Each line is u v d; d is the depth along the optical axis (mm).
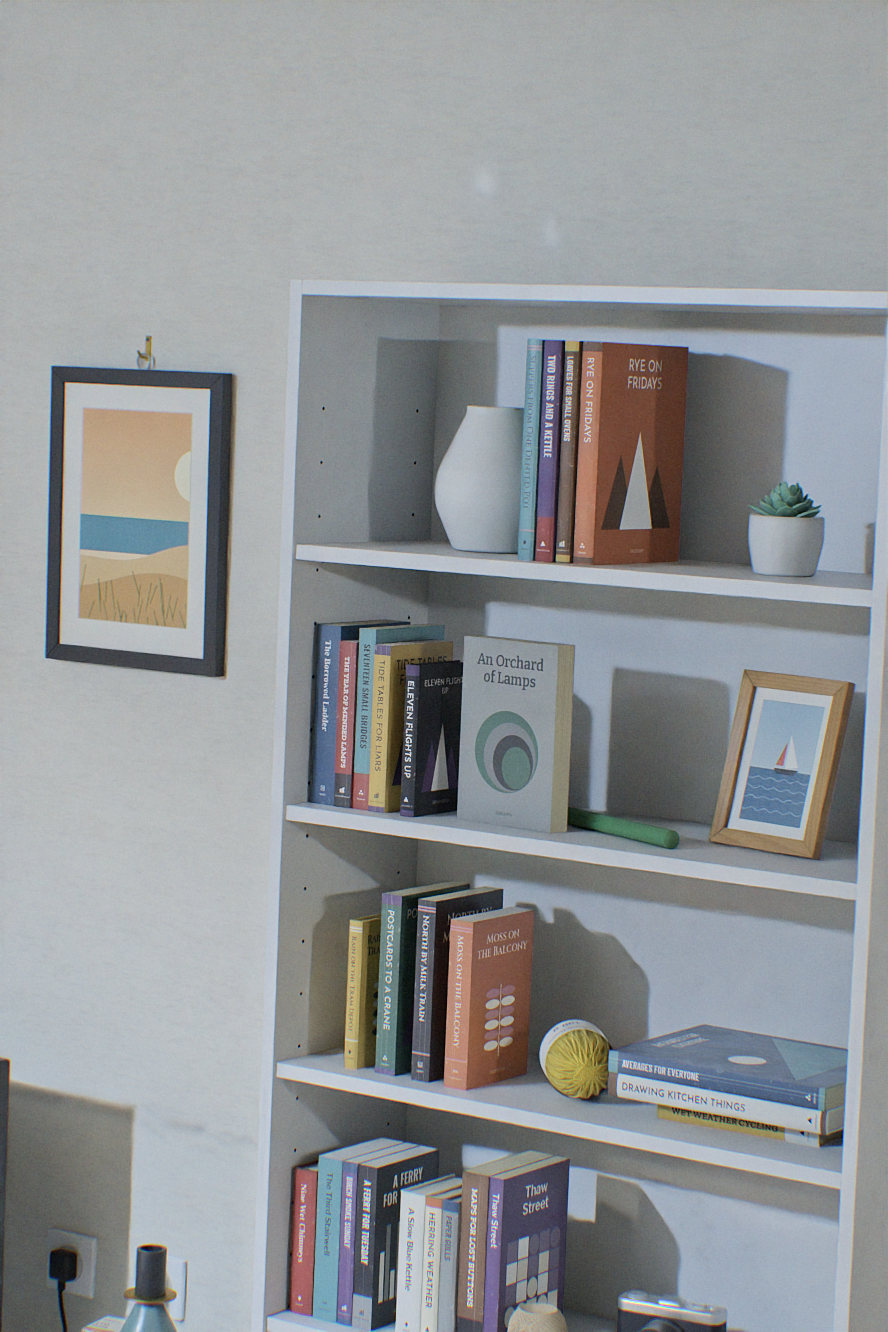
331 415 3849
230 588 4269
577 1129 3625
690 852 3585
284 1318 3888
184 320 4291
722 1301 3849
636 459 3682
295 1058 3892
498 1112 3686
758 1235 3816
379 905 4015
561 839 3645
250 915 4277
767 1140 3569
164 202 4300
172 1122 4372
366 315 3889
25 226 4444
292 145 4174
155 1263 4115
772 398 3750
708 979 3838
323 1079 3828
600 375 3606
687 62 3832
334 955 3947
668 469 3742
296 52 4163
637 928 3891
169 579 4306
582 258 3929
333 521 3870
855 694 3707
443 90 4034
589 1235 3953
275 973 3854
